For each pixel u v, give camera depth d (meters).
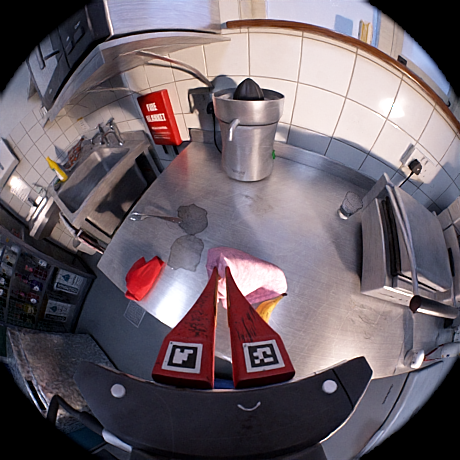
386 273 0.193
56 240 0.973
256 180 0.443
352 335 0.224
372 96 0.190
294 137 0.450
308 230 0.367
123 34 0.058
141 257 0.361
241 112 0.261
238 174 0.430
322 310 0.269
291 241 0.357
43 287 0.602
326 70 0.209
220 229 0.386
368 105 0.220
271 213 0.400
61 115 0.581
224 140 0.371
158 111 0.501
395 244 0.197
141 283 0.304
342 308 0.262
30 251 0.471
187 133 0.620
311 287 0.298
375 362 0.163
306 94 0.303
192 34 0.133
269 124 0.296
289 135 0.453
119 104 0.533
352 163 0.408
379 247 0.236
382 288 0.190
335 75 0.208
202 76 0.318
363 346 0.201
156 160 0.888
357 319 0.240
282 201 0.417
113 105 0.541
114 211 0.718
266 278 0.251
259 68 0.287
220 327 0.274
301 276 0.313
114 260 0.359
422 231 0.150
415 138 0.172
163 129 0.589
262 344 0.056
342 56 0.147
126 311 1.058
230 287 0.116
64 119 0.637
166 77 0.378
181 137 0.651
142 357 0.858
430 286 0.124
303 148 0.454
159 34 0.091
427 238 0.140
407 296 0.162
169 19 0.080
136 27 0.059
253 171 0.414
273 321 0.272
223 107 0.267
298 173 0.473
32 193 0.590
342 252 0.328
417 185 0.266
